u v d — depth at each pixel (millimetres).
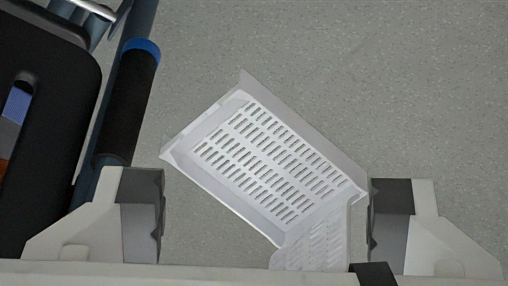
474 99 1701
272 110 252
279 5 1606
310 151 264
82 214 242
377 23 1608
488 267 228
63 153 872
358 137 1801
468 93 1693
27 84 1069
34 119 876
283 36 1652
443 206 1908
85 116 904
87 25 1022
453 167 1827
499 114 1719
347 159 265
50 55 921
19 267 214
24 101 1067
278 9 1612
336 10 1599
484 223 1928
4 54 897
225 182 272
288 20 1626
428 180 256
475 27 1591
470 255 231
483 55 1630
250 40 1667
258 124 260
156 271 214
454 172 1836
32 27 928
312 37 1646
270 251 2076
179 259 2134
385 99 1726
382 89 1710
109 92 918
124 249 255
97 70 938
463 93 1694
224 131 262
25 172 844
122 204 247
